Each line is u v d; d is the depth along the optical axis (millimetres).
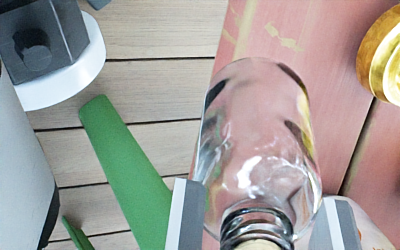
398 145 412
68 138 1160
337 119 368
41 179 414
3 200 357
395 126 399
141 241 965
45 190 418
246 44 306
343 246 170
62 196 1220
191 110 1279
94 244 1329
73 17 840
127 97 1183
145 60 1165
